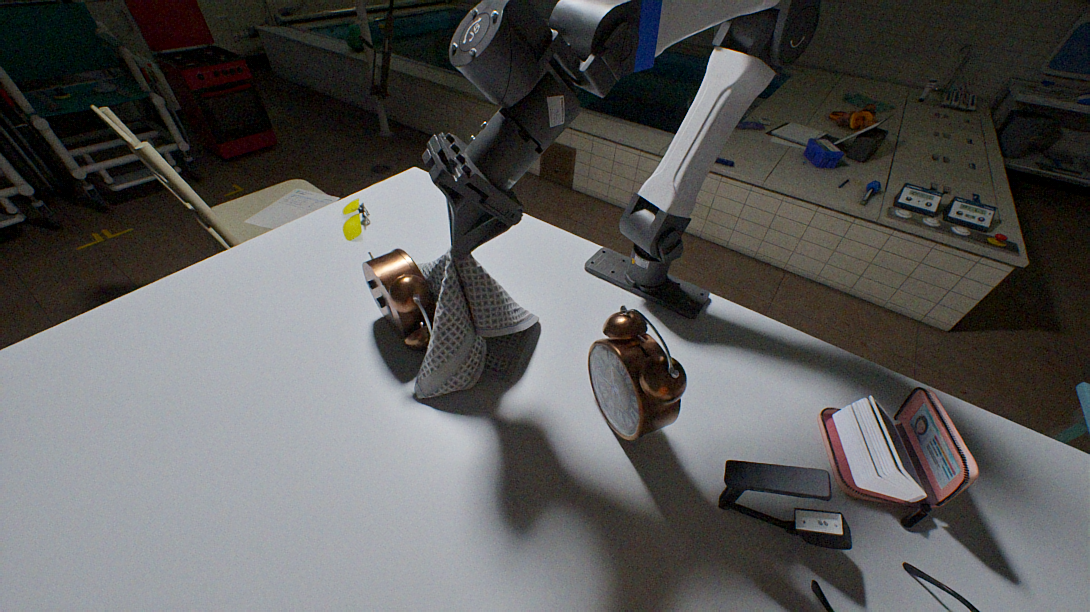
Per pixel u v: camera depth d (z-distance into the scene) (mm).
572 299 655
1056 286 2213
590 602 367
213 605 354
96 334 563
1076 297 2152
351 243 737
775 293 2074
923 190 1892
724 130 523
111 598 355
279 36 3808
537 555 392
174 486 424
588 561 390
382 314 599
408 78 3128
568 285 679
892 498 444
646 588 377
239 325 586
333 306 621
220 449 454
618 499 433
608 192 2615
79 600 353
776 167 2162
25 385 501
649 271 637
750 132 2511
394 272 514
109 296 1858
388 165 2905
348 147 3091
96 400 491
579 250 751
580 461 461
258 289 641
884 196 1979
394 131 3342
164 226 2263
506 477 445
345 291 646
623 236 2383
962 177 2175
